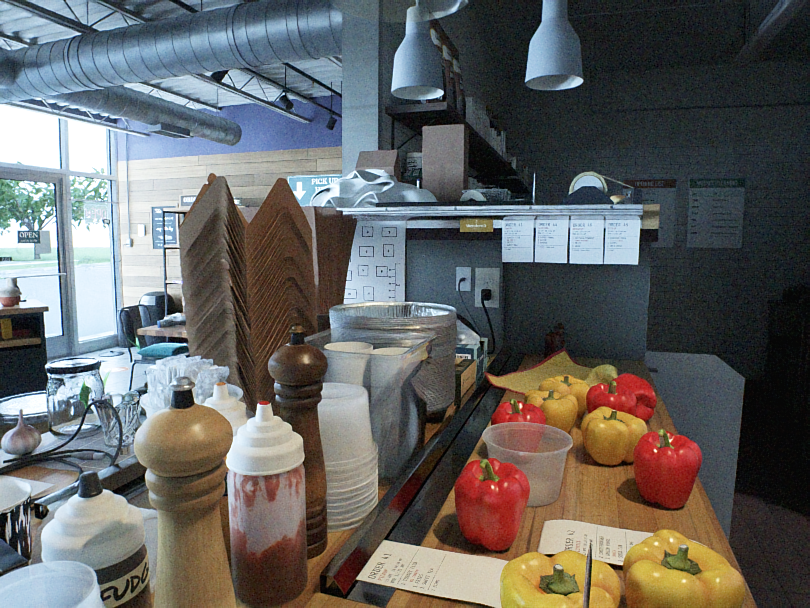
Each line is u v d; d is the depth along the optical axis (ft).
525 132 17.388
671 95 15.918
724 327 16.094
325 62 15.722
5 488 1.718
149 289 22.904
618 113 16.445
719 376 7.145
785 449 11.772
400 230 4.964
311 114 19.705
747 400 15.563
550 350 4.729
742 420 13.794
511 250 4.659
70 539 1.188
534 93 17.174
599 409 2.779
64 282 20.753
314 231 4.245
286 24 8.823
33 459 2.523
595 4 11.710
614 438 2.533
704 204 15.921
